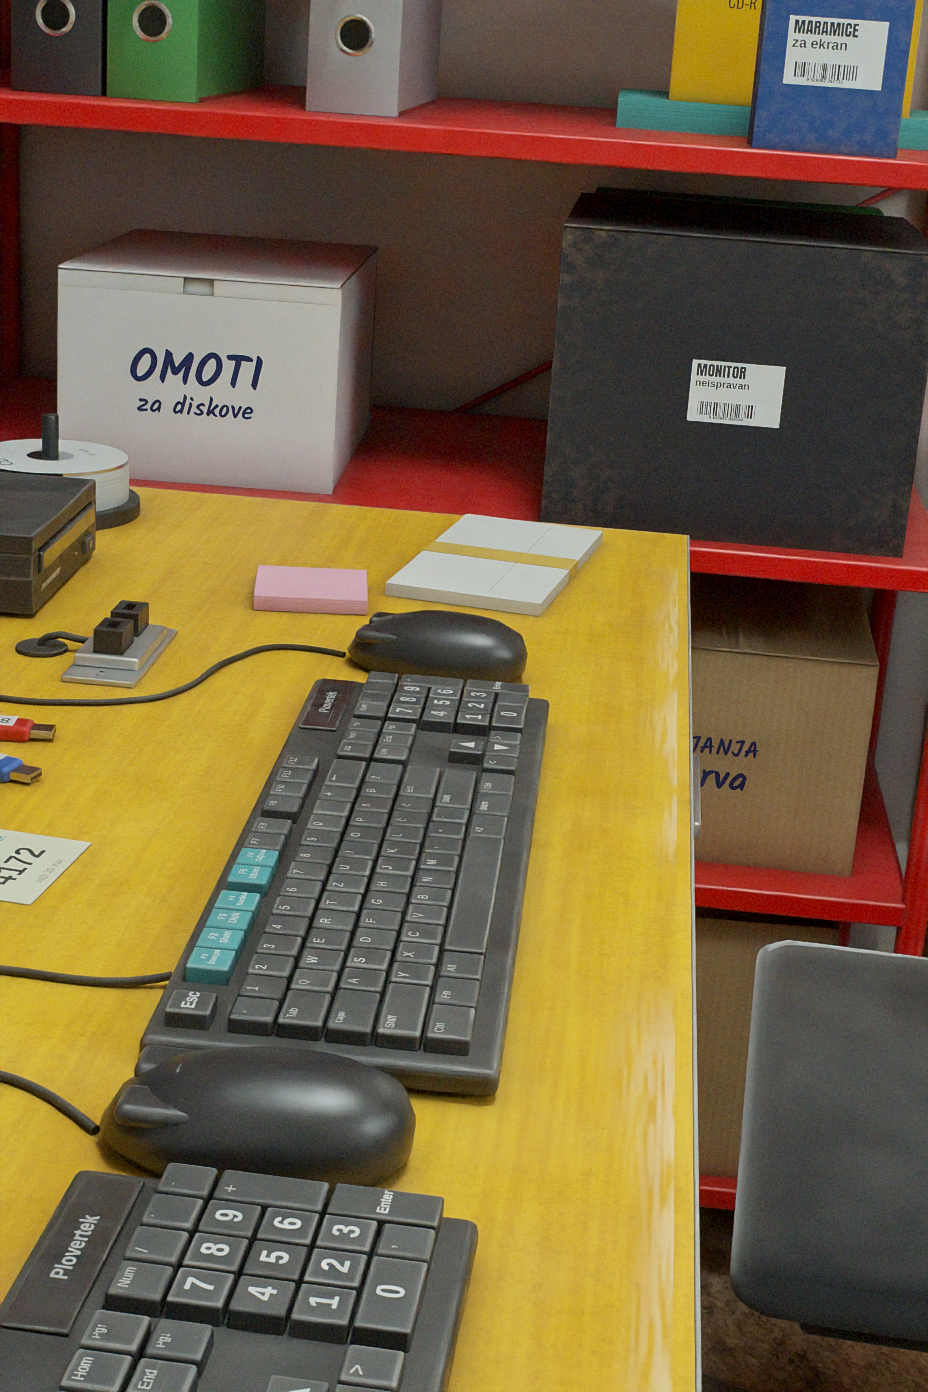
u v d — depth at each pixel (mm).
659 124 1724
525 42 2039
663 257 1628
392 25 1627
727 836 1809
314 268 1799
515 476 1880
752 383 1651
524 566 1471
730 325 1640
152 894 928
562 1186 721
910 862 1746
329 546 1525
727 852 1813
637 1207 711
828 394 1650
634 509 1696
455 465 1908
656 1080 797
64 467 1525
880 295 1620
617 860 1000
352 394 1869
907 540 1746
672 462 1680
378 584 1436
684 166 1579
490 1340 635
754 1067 1400
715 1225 2020
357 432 1944
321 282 1718
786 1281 1165
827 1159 1268
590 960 893
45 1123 738
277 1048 731
